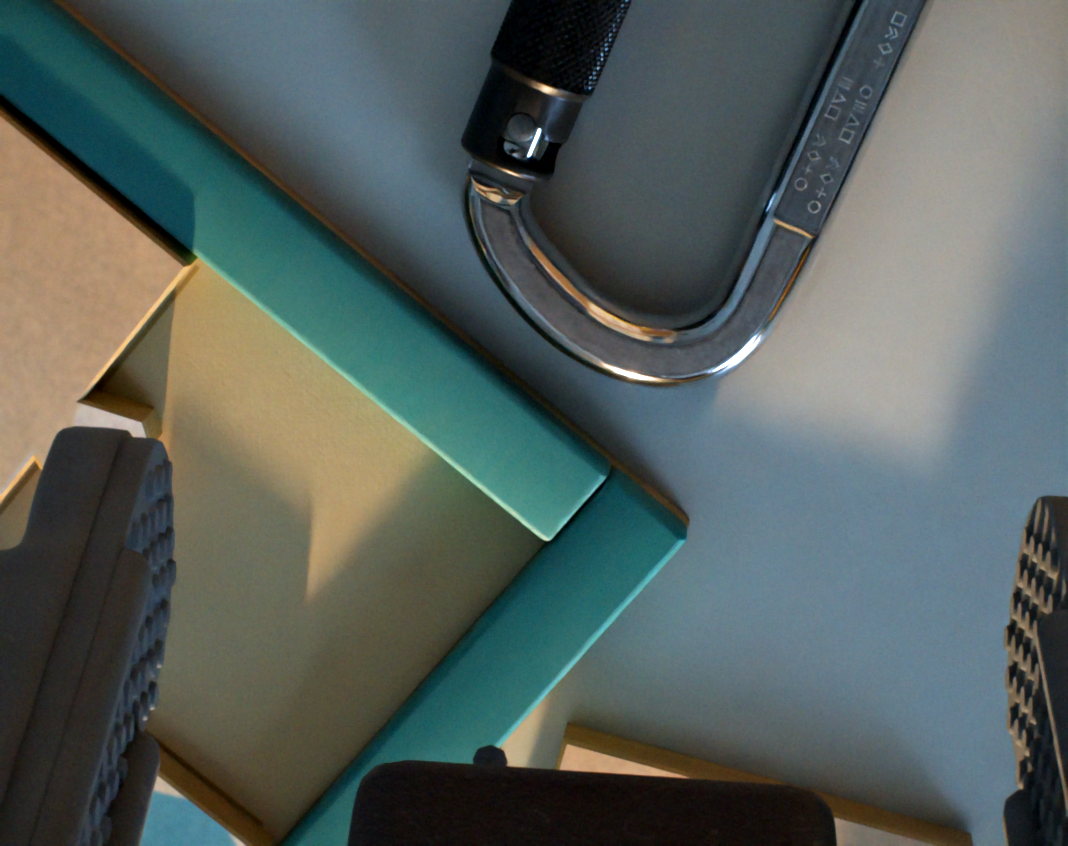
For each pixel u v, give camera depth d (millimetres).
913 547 412
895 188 397
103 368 402
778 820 165
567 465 402
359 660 420
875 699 419
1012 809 251
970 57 391
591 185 401
